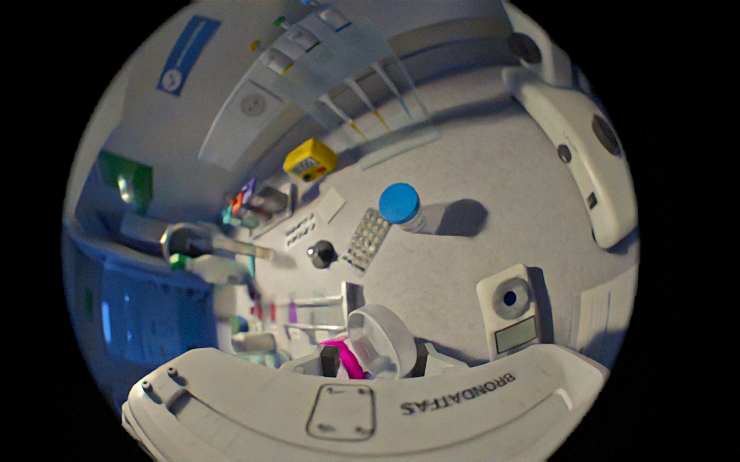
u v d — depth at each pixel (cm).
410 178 22.3
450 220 18.3
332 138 34.8
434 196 19.9
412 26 11.4
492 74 14.7
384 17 10.5
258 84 20.3
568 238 8.9
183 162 35.3
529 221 12.5
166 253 42.0
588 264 6.4
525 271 10.9
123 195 26.6
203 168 40.9
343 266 25.9
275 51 10.3
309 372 8.7
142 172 27.0
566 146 6.5
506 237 14.1
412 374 8.9
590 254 6.3
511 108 13.5
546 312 9.6
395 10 8.8
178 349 322.9
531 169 12.4
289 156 30.4
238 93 20.7
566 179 9.0
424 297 18.4
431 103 22.0
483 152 16.6
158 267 60.0
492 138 15.8
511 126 13.9
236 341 26.7
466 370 5.5
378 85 26.1
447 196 18.9
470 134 17.8
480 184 16.6
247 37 12.1
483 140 16.6
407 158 23.1
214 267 37.5
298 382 5.8
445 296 17.1
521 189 13.3
